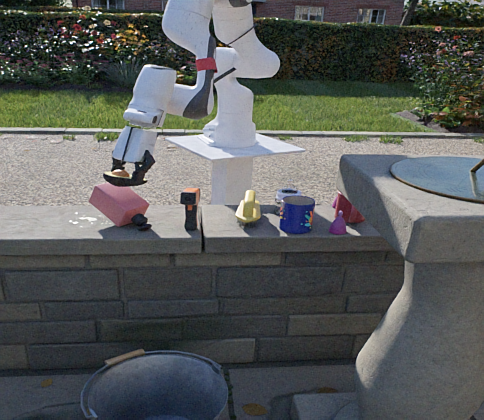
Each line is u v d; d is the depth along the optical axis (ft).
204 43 4.163
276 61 5.210
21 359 4.760
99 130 13.619
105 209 4.327
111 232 4.207
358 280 4.657
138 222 4.248
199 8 4.100
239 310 4.697
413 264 2.868
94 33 21.490
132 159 4.009
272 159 11.595
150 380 4.085
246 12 4.770
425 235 2.157
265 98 20.367
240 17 4.772
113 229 4.268
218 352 4.919
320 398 4.213
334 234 4.309
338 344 5.027
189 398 4.107
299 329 4.866
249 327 4.817
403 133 14.559
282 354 5.024
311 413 4.046
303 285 4.604
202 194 9.095
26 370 4.836
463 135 14.608
